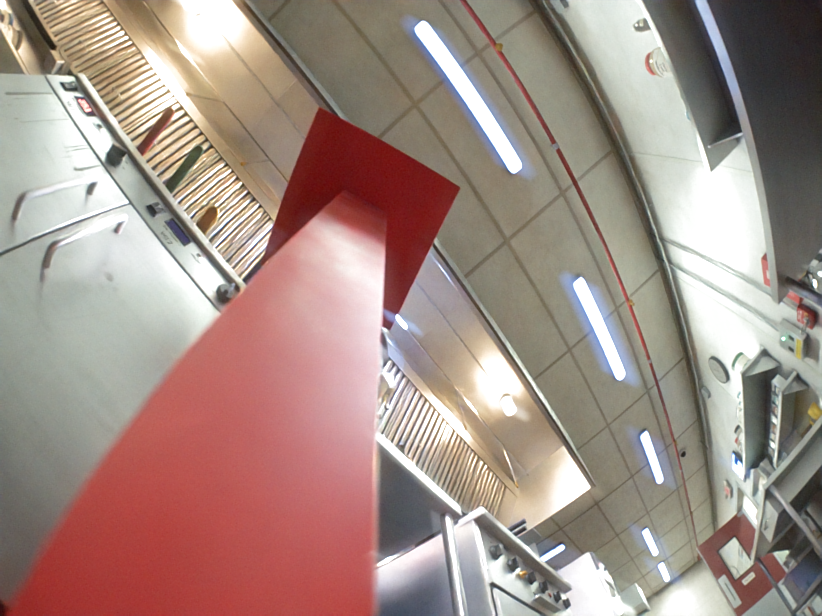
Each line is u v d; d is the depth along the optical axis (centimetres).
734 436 305.8
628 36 158.1
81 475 27.0
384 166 68.5
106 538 6.5
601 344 325.5
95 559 5.9
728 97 118.9
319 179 68.4
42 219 34.6
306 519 11.2
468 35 221.3
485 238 282.6
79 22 126.7
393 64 227.2
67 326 33.5
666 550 535.4
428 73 231.4
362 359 21.8
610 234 287.5
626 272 302.5
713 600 509.1
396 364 260.0
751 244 161.1
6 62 72.7
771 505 138.9
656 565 556.0
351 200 63.4
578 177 267.0
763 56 57.0
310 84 153.3
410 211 72.4
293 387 16.4
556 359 331.9
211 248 72.6
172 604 6.5
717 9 53.4
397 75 230.6
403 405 259.0
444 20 216.1
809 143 66.2
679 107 159.1
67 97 46.8
